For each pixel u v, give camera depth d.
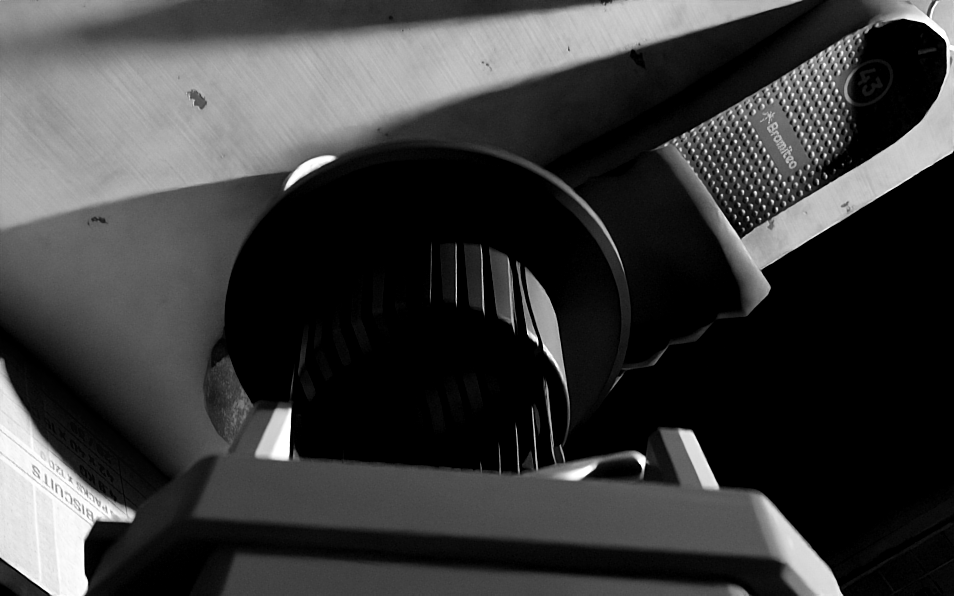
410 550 0.213
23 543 0.566
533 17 0.648
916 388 2.073
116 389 0.703
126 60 0.604
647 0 0.660
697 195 0.653
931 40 0.688
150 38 0.601
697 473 0.273
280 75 0.628
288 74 0.629
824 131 0.704
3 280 0.649
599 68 0.674
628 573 0.213
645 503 0.229
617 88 0.684
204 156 0.641
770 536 0.222
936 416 2.111
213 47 0.611
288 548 0.212
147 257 0.664
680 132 0.676
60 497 0.618
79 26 0.589
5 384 0.633
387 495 0.225
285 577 0.204
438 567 0.210
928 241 1.903
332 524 0.215
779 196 0.717
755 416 2.009
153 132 0.627
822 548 2.214
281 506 0.219
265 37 0.616
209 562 0.210
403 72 0.645
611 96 0.686
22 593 0.560
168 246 0.663
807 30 0.678
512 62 0.659
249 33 0.612
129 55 0.603
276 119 0.640
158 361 0.700
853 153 0.715
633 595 0.207
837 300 1.919
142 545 0.216
